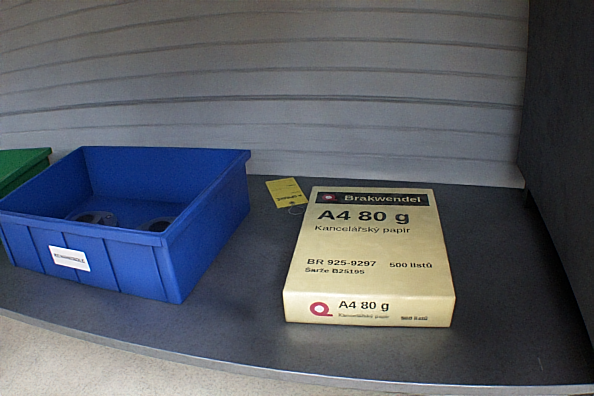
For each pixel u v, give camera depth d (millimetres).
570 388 439
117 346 563
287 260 708
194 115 1017
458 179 958
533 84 685
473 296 601
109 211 874
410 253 616
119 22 936
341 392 696
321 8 845
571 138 512
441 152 938
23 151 930
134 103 1037
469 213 803
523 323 541
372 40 858
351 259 612
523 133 761
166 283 604
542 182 641
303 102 950
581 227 471
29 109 1111
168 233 563
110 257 613
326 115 954
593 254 428
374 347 534
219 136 1030
